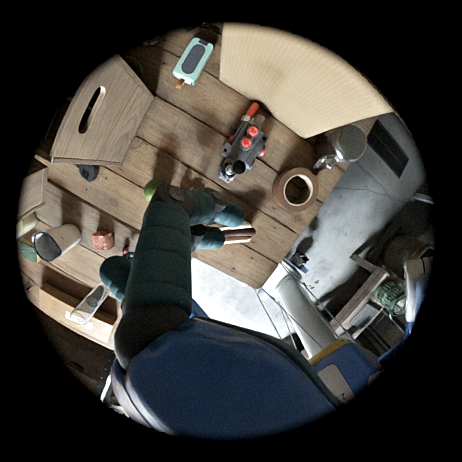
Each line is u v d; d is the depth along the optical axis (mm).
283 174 466
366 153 1319
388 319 1595
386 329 1560
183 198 72
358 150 393
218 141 469
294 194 523
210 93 432
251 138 417
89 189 483
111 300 667
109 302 670
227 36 248
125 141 420
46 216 554
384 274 1204
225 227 498
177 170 485
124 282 79
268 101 396
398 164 1355
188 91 427
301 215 544
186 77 393
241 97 439
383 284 1202
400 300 1039
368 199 1440
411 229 1560
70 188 477
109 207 502
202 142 467
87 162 327
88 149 309
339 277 1657
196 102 436
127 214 512
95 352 1573
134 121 405
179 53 395
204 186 502
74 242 540
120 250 608
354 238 1542
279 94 344
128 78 291
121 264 82
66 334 1527
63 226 527
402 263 1284
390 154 1332
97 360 1518
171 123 448
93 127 288
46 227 565
